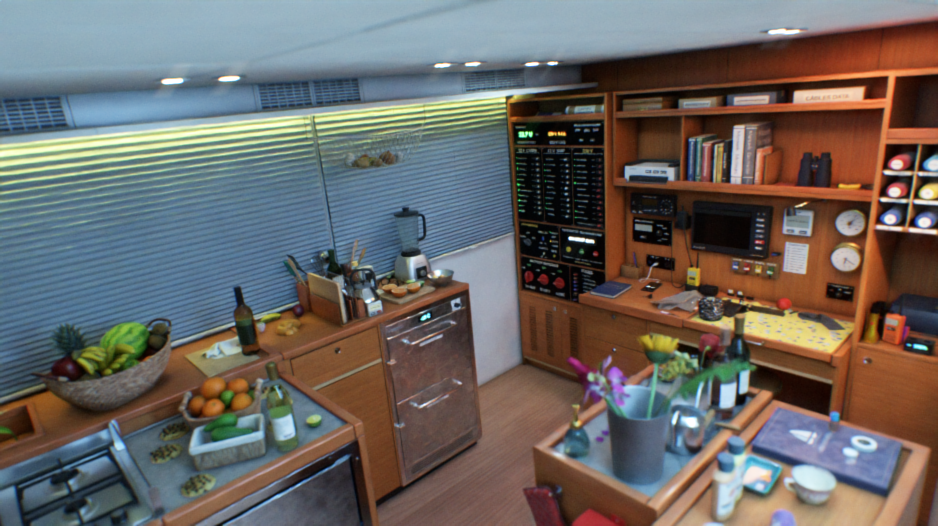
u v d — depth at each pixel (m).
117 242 2.281
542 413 3.546
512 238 3.913
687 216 3.097
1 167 1.994
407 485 2.979
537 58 2.248
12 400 2.145
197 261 2.501
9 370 2.116
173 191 2.381
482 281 3.785
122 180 2.256
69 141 2.113
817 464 1.490
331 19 0.789
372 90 2.530
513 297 4.030
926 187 2.049
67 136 1.714
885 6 1.351
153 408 2.013
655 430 1.424
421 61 1.783
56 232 2.138
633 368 3.103
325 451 1.831
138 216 2.316
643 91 2.970
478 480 2.986
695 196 3.057
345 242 2.995
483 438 3.346
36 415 1.992
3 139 1.615
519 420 3.494
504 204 3.761
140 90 1.925
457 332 2.985
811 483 1.438
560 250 3.648
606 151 3.178
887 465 1.463
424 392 2.899
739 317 1.730
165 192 2.362
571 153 3.381
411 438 2.893
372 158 2.495
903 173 2.093
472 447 3.270
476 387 3.166
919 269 2.493
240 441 1.753
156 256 2.384
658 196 3.180
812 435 1.608
